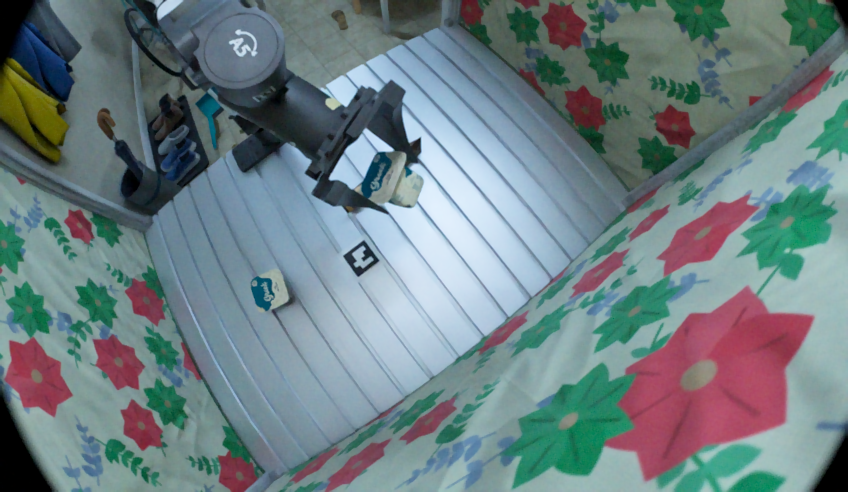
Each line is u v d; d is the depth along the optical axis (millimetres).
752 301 99
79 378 214
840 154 79
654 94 409
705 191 269
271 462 442
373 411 479
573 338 246
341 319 518
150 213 1268
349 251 549
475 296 535
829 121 102
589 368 181
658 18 317
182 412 368
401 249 553
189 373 448
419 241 557
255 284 478
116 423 232
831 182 81
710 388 85
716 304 124
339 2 1878
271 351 498
